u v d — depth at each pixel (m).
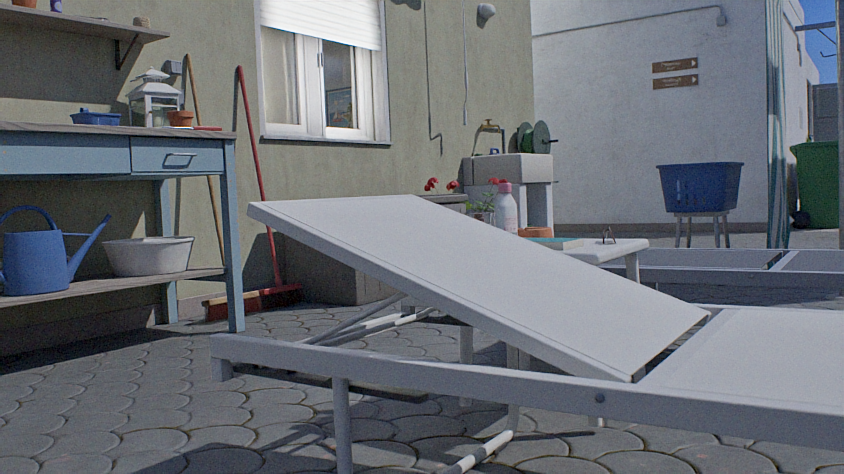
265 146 3.798
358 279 3.526
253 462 1.489
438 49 5.236
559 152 8.332
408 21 4.911
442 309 1.008
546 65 8.333
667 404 0.776
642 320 1.117
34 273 2.294
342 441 1.076
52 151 2.295
